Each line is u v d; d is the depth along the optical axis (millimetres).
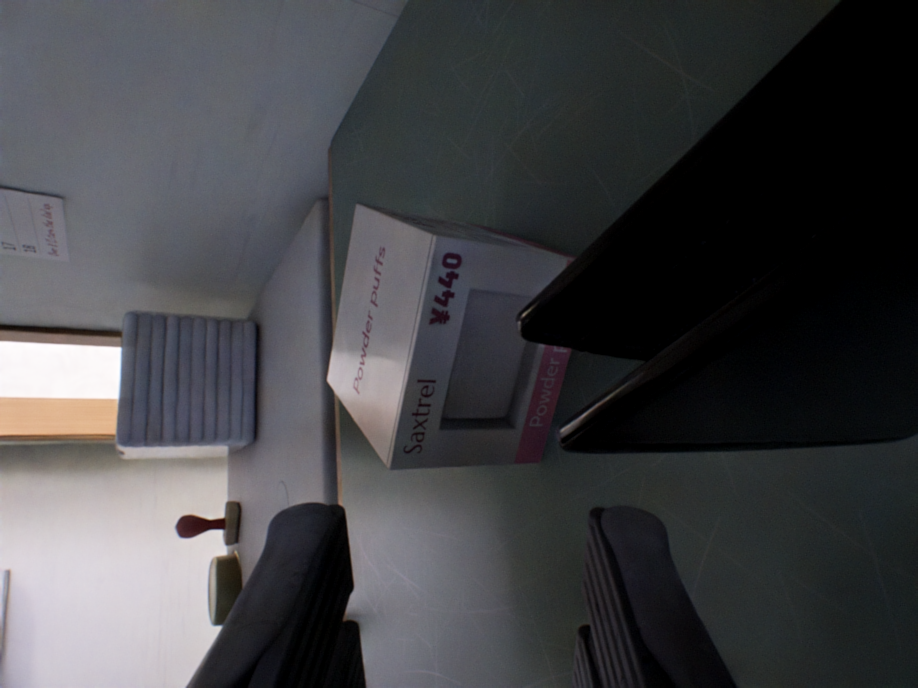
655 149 175
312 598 91
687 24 167
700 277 64
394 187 352
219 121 460
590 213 199
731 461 147
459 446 194
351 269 227
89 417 1735
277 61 406
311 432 476
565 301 68
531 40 235
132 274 712
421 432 185
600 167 196
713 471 151
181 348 651
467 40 283
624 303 69
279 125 472
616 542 98
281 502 550
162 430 622
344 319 231
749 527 142
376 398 197
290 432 535
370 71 404
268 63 407
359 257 220
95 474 1879
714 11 159
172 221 601
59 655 1703
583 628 119
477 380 192
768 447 85
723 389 59
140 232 616
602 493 186
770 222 57
